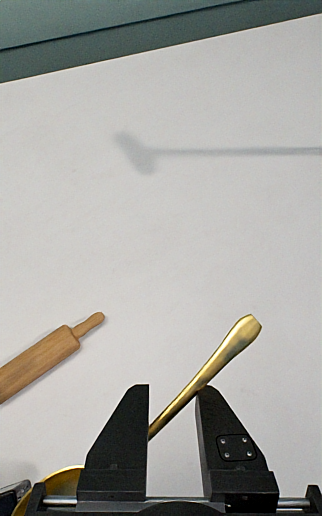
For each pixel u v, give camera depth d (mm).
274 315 580
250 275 599
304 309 584
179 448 520
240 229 623
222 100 703
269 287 594
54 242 610
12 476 506
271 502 190
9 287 585
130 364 553
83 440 521
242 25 836
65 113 687
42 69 791
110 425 232
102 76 715
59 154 660
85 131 676
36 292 584
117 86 708
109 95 702
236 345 268
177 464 514
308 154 671
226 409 245
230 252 610
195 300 585
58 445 518
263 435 527
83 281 591
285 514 183
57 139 670
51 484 278
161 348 561
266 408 538
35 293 583
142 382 546
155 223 624
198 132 680
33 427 525
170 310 579
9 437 520
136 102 698
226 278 597
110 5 707
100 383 544
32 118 682
